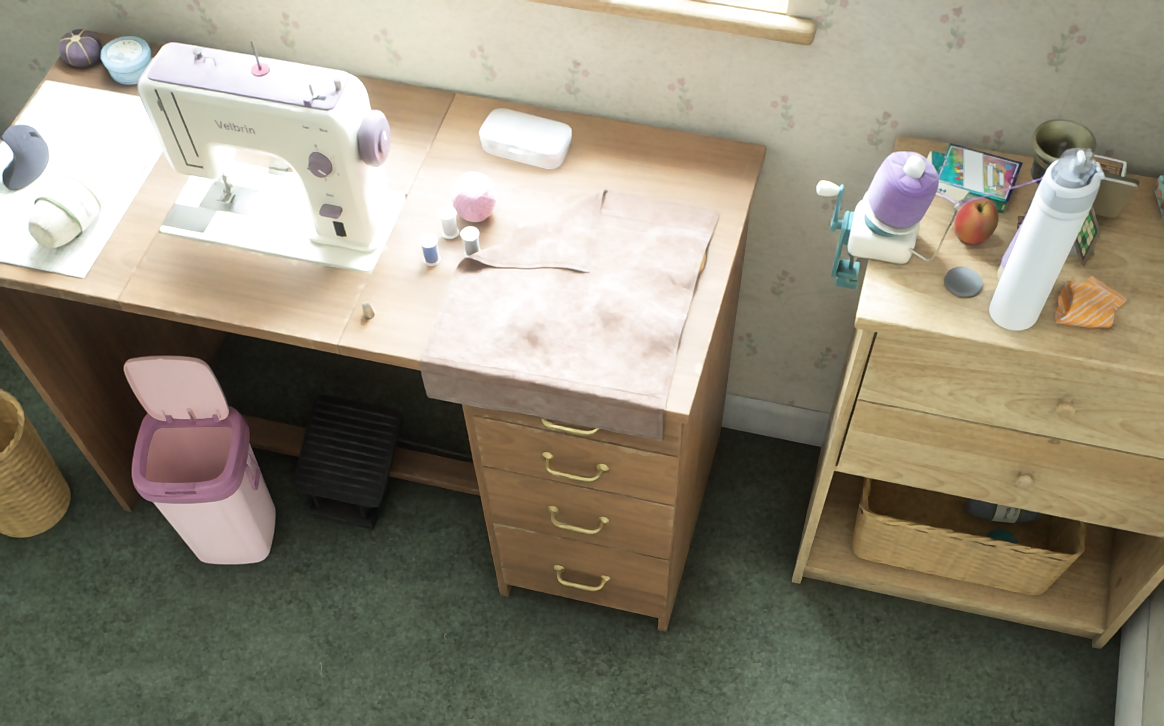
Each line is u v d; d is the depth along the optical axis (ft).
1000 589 7.301
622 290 5.455
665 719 7.181
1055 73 5.264
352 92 5.051
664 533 6.269
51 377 6.730
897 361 5.458
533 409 5.425
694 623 7.479
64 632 7.501
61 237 5.555
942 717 7.167
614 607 7.222
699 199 5.775
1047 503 6.126
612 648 7.405
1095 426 5.508
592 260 5.590
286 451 7.951
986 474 6.040
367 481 7.590
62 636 7.488
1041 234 4.630
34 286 5.593
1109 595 7.247
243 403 8.314
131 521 7.876
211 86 5.021
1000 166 5.476
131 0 6.225
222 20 6.190
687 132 6.070
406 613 7.535
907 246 5.192
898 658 7.351
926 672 7.305
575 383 5.253
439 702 7.250
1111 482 5.842
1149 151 5.490
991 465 5.965
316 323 5.443
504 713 7.211
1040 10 5.026
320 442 7.647
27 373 6.573
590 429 5.454
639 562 6.627
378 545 7.768
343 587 7.627
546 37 5.776
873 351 5.439
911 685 7.266
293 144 5.143
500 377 5.286
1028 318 5.046
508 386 5.314
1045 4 4.997
